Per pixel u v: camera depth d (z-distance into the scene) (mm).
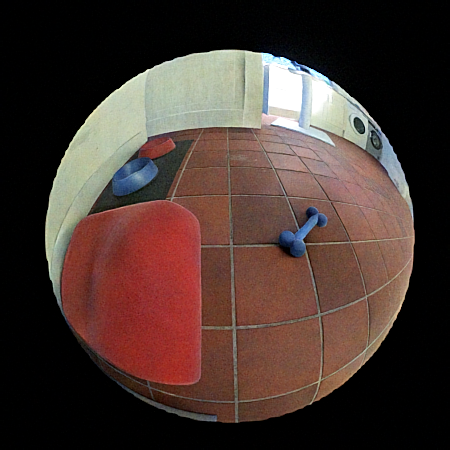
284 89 1027
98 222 240
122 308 135
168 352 132
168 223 228
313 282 266
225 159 538
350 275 266
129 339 115
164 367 115
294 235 300
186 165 515
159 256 199
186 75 476
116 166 532
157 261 194
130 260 173
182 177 465
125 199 403
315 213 335
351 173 588
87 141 257
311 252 305
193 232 257
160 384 138
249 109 725
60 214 213
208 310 238
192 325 176
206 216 361
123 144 546
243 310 239
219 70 468
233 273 281
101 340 95
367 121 853
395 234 345
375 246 311
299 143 738
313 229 343
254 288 262
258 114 750
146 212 224
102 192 455
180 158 548
